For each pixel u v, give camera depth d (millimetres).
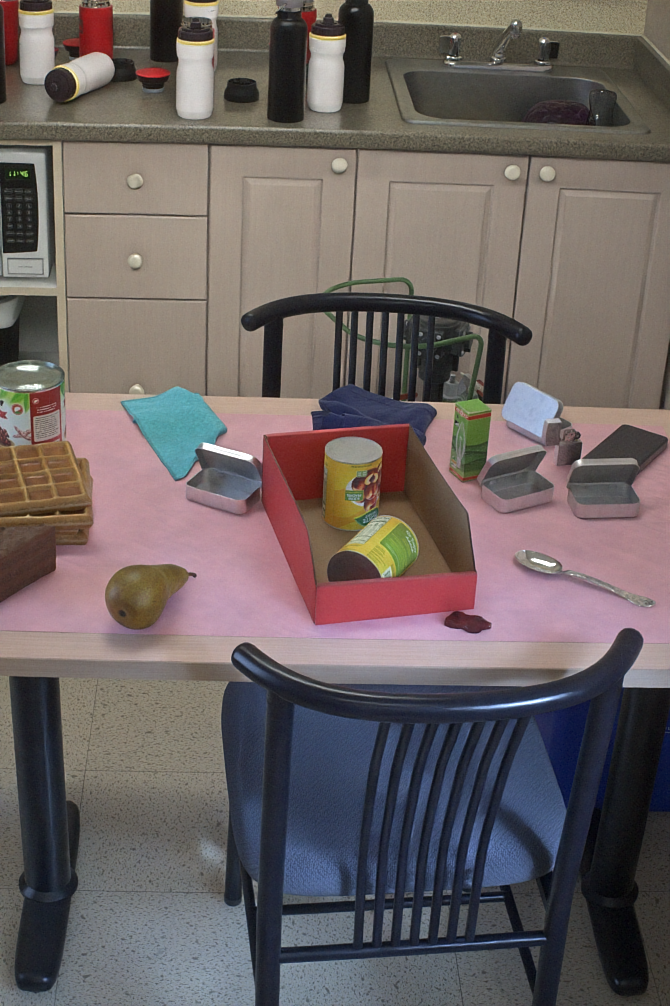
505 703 1681
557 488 2230
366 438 2140
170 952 2397
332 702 1674
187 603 1932
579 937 2462
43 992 2310
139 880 2533
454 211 3174
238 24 3546
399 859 1911
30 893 2422
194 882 2536
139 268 3206
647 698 2272
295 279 3233
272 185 3131
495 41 3588
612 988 2339
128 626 1852
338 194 3146
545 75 3498
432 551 2060
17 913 2451
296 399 2442
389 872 1959
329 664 1836
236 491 2178
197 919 2463
